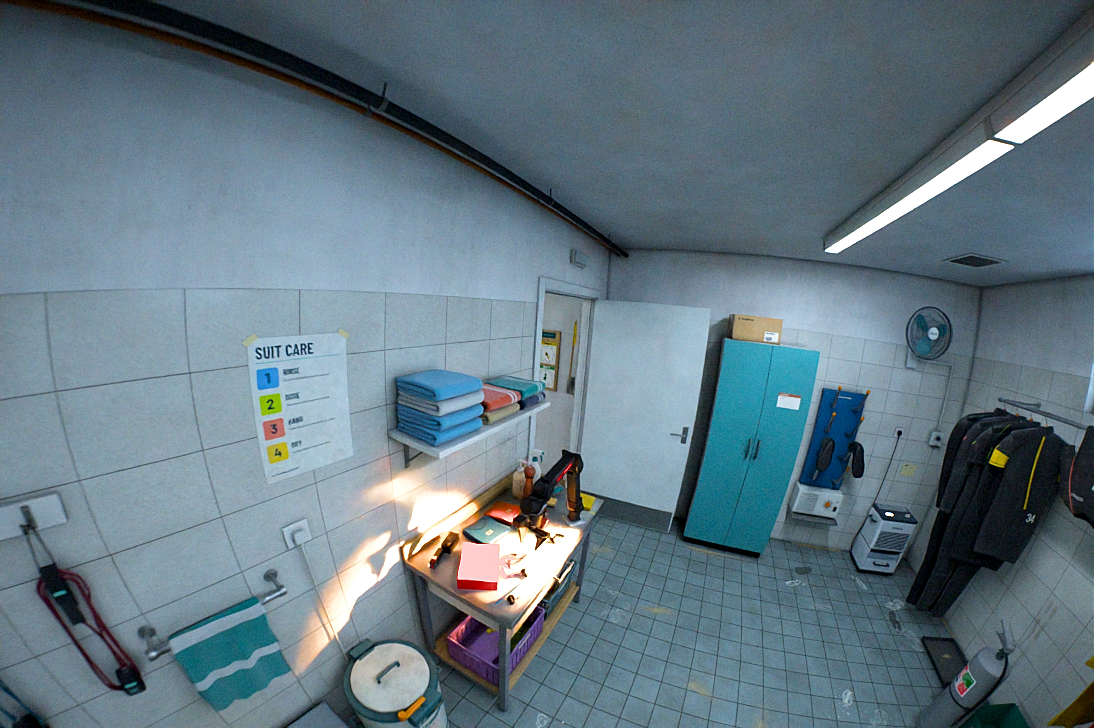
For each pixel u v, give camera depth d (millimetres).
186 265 503
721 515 2366
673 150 1008
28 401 228
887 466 1968
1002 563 759
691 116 778
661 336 2576
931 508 1717
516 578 1185
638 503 2814
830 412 2164
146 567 414
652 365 2636
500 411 1317
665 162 1115
